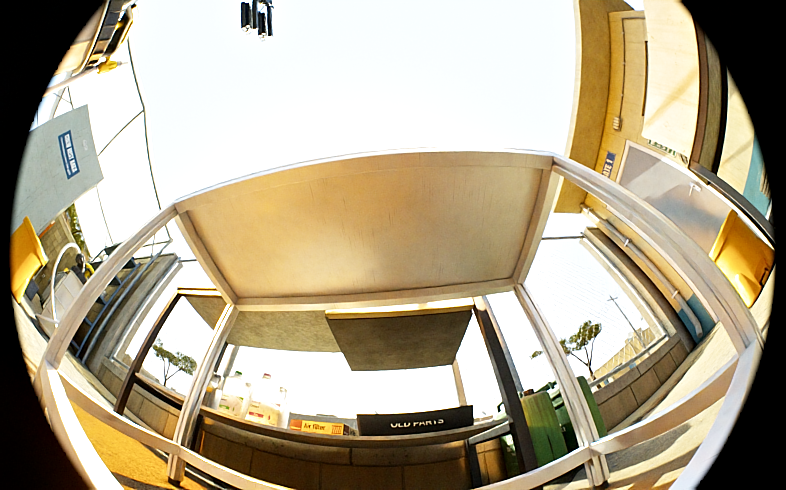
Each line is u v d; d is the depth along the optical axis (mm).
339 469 701
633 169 1438
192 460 236
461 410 551
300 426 589
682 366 506
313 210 522
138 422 475
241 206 497
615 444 169
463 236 591
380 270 655
